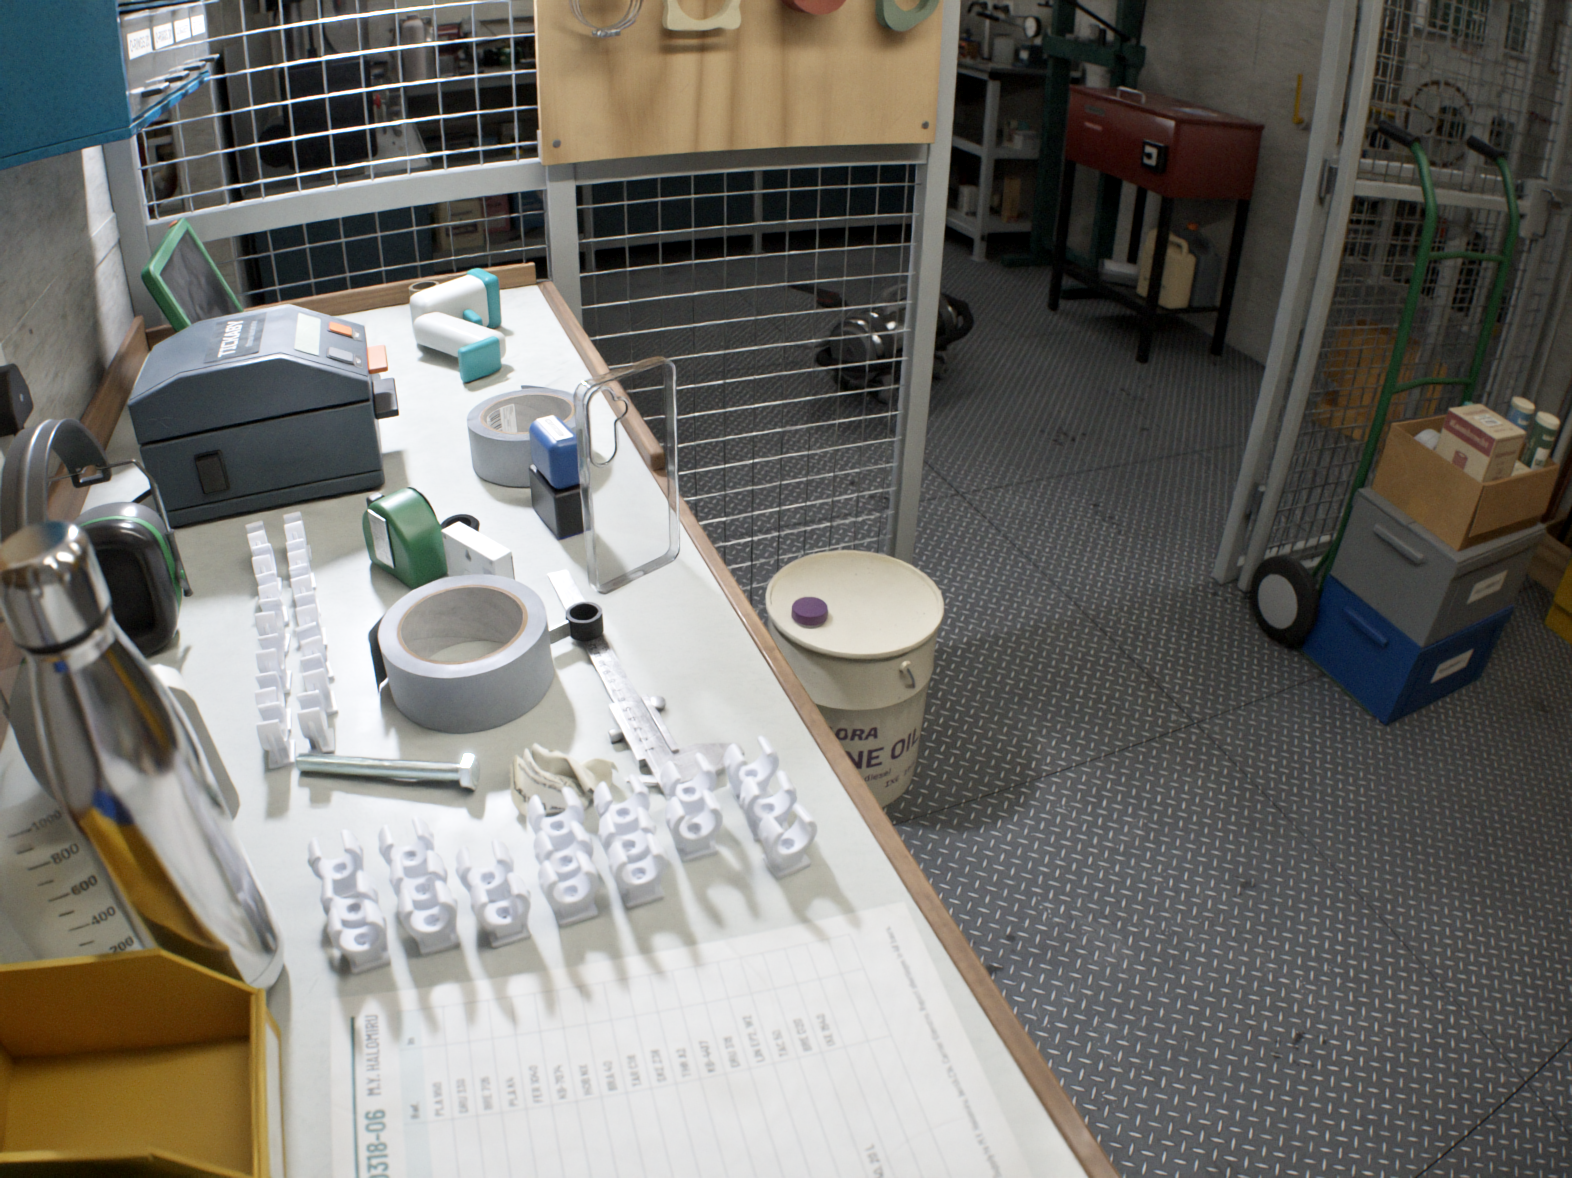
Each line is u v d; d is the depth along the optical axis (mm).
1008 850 1673
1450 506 1690
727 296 3978
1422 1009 1333
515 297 1307
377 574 766
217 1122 386
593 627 691
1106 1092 1280
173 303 928
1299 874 1595
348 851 495
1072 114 3517
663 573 773
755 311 1566
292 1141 388
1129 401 3232
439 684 599
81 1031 395
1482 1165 1085
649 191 4166
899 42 1350
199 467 789
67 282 909
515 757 590
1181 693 2010
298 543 739
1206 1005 1390
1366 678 1938
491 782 588
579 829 514
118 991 388
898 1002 467
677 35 1244
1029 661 2100
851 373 3087
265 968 439
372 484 868
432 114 4254
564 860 526
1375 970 1409
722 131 1339
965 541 2488
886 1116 415
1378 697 1911
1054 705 1984
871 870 538
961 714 1963
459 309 1150
